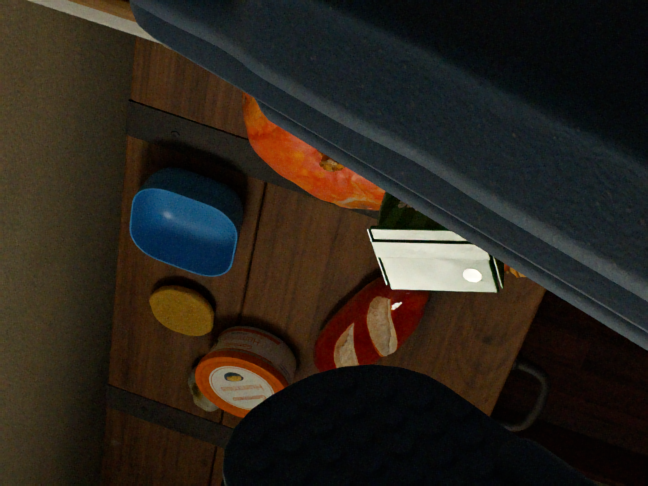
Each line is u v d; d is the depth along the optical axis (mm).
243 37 111
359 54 99
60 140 1319
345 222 1341
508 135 89
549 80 85
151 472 1761
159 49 1251
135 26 699
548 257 93
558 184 87
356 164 108
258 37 109
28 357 1465
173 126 1312
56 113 1277
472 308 1377
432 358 1448
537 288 1331
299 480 158
